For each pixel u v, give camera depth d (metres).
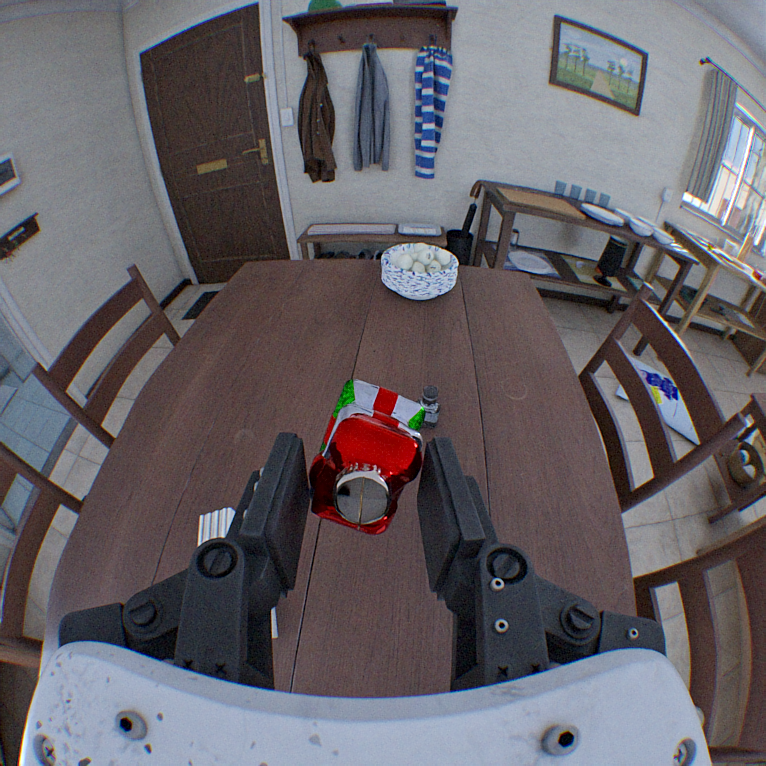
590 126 1.115
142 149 1.336
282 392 0.484
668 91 0.725
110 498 0.334
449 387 0.490
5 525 0.669
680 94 0.694
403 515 0.351
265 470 0.072
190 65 0.944
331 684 0.214
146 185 1.518
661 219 1.392
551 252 1.697
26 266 0.775
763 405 0.652
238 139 1.386
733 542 0.202
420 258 0.602
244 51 0.939
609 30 0.591
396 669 0.228
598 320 1.911
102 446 1.187
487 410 0.458
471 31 0.849
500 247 1.306
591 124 1.104
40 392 1.432
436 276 0.586
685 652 0.494
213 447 0.410
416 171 1.489
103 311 0.504
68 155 0.784
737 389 1.435
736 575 0.508
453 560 0.062
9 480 0.247
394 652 0.241
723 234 1.248
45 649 0.132
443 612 0.271
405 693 0.208
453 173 1.527
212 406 0.462
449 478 0.074
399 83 1.145
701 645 0.173
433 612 0.271
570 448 0.406
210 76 1.036
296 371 0.516
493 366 0.523
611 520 0.324
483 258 1.933
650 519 0.944
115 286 1.495
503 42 0.865
